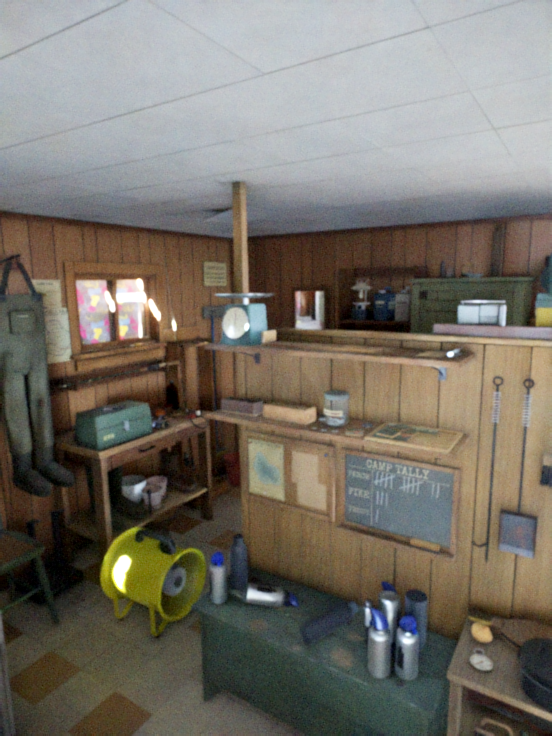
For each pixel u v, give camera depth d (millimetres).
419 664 1658
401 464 1768
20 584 2633
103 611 2636
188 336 3945
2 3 720
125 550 2546
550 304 1514
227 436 4543
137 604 2690
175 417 3409
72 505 3188
